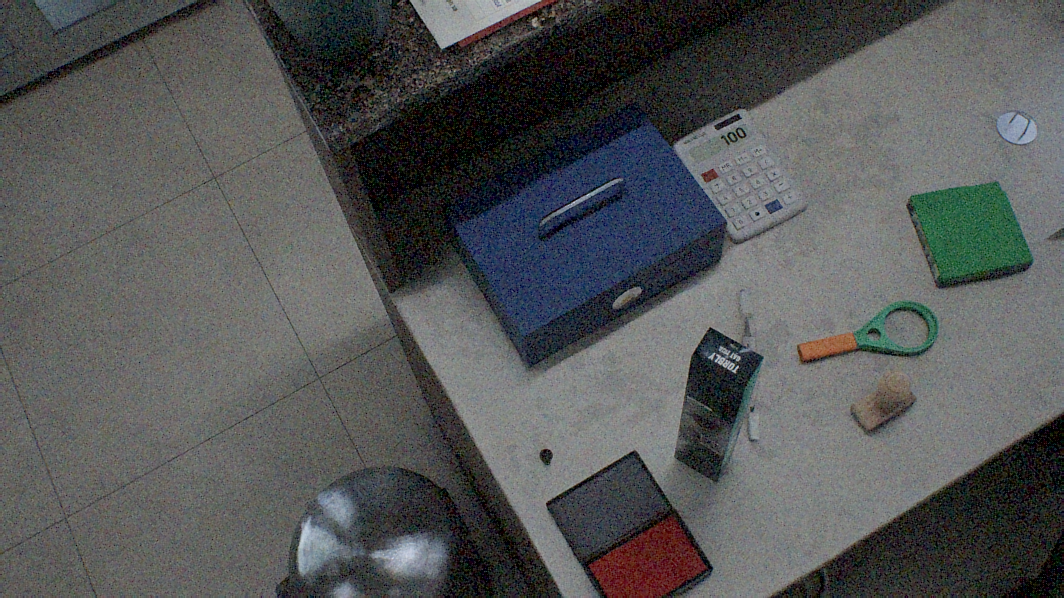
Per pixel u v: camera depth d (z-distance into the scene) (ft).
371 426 6.534
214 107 7.598
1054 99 4.288
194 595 6.187
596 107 4.427
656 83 4.455
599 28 4.119
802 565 3.612
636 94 4.439
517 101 4.222
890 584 5.938
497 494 4.236
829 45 4.471
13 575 6.310
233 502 6.398
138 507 6.427
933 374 3.854
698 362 2.977
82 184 7.409
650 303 4.047
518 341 3.865
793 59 4.455
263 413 6.618
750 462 3.770
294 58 3.345
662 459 3.797
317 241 7.092
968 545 5.995
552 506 3.745
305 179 7.297
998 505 6.073
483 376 3.974
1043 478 6.118
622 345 3.985
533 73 4.130
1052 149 4.196
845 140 4.278
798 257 4.082
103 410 6.702
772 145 4.293
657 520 3.684
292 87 3.371
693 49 4.512
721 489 3.738
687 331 3.990
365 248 4.115
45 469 6.569
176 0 7.655
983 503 6.084
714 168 4.204
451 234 4.076
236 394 6.683
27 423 6.703
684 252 3.863
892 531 6.056
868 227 4.113
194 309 6.949
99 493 6.481
